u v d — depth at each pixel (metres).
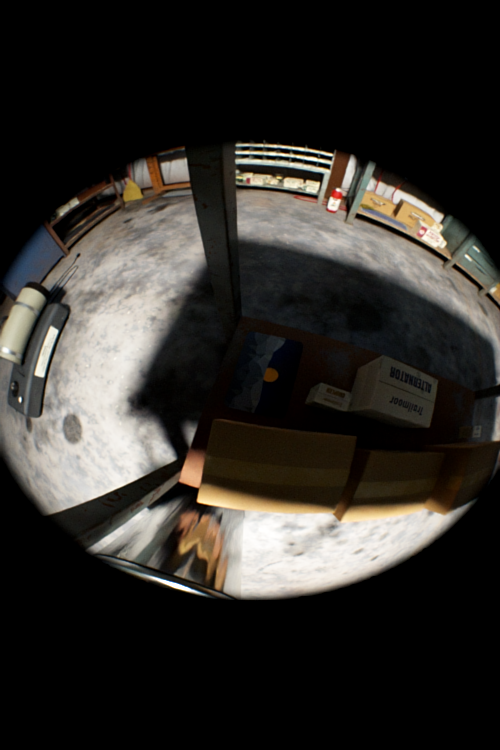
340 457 0.399
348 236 1.110
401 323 0.908
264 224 1.108
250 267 0.974
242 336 0.645
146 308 0.899
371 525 0.614
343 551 0.566
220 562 0.228
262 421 0.576
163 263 0.987
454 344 0.893
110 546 0.173
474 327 0.953
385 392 0.451
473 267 0.849
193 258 0.995
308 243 1.053
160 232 1.092
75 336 0.857
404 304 0.947
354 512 0.355
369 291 0.957
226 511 0.504
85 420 0.740
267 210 1.180
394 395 0.449
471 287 1.111
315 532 0.621
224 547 0.297
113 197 1.540
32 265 0.748
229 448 0.404
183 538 0.274
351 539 0.593
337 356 0.633
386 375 0.463
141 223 1.155
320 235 1.089
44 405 0.743
